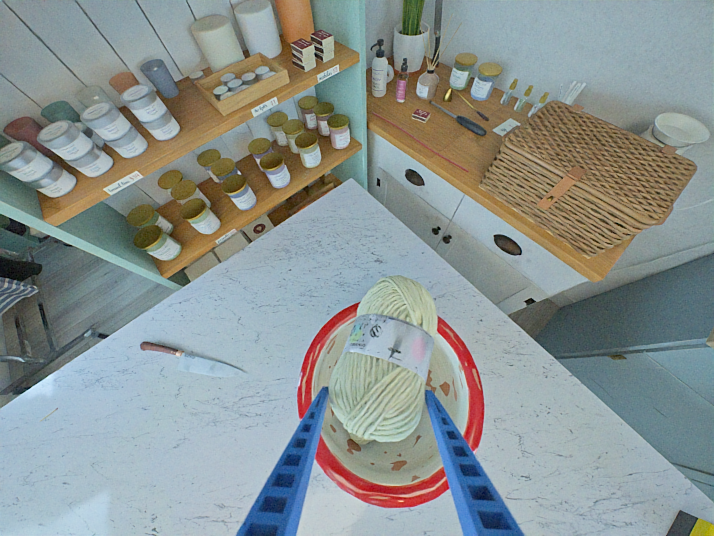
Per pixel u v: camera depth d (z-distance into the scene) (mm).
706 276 695
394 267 745
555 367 599
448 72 999
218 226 787
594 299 1130
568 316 1205
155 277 716
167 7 557
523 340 631
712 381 581
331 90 872
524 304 877
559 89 806
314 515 503
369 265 753
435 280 719
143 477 548
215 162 796
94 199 491
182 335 690
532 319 1363
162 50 600
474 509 87
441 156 783
